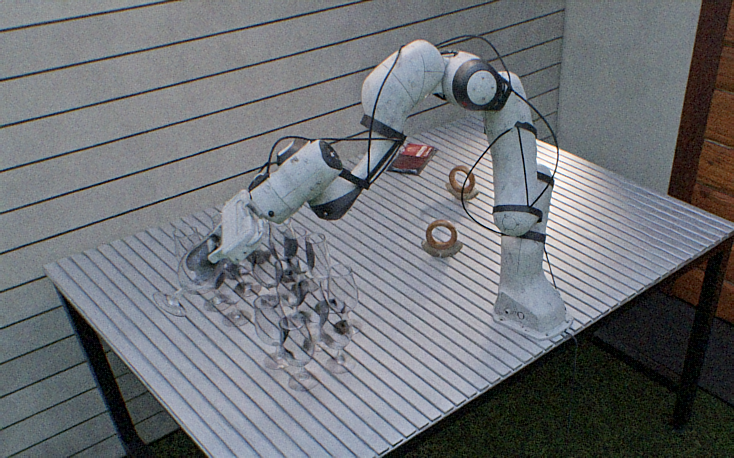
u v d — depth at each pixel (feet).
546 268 7.258
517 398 10.182
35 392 8.211
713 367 10.720
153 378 6.016
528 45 10.986
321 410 5.726
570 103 11.849
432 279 7.113
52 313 7.944
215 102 8.116
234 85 8.177
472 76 5.132
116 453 9.261
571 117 11.954
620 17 10.543
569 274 7.204
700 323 8.605
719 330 11.388
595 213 8.093
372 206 8.219
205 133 8.192
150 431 9.453
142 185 7.977
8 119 6.895
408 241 7.697
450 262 7.344
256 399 5.823
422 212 8.117
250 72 8.236
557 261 7.355
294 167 4.869
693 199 10.932
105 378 8.062
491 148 5.766
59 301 7.936
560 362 10.770
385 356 6.225
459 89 5.170
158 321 6.599
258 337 6.424
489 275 7.165
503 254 6.308
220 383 5.968
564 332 6.418
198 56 7.782
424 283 7.083
